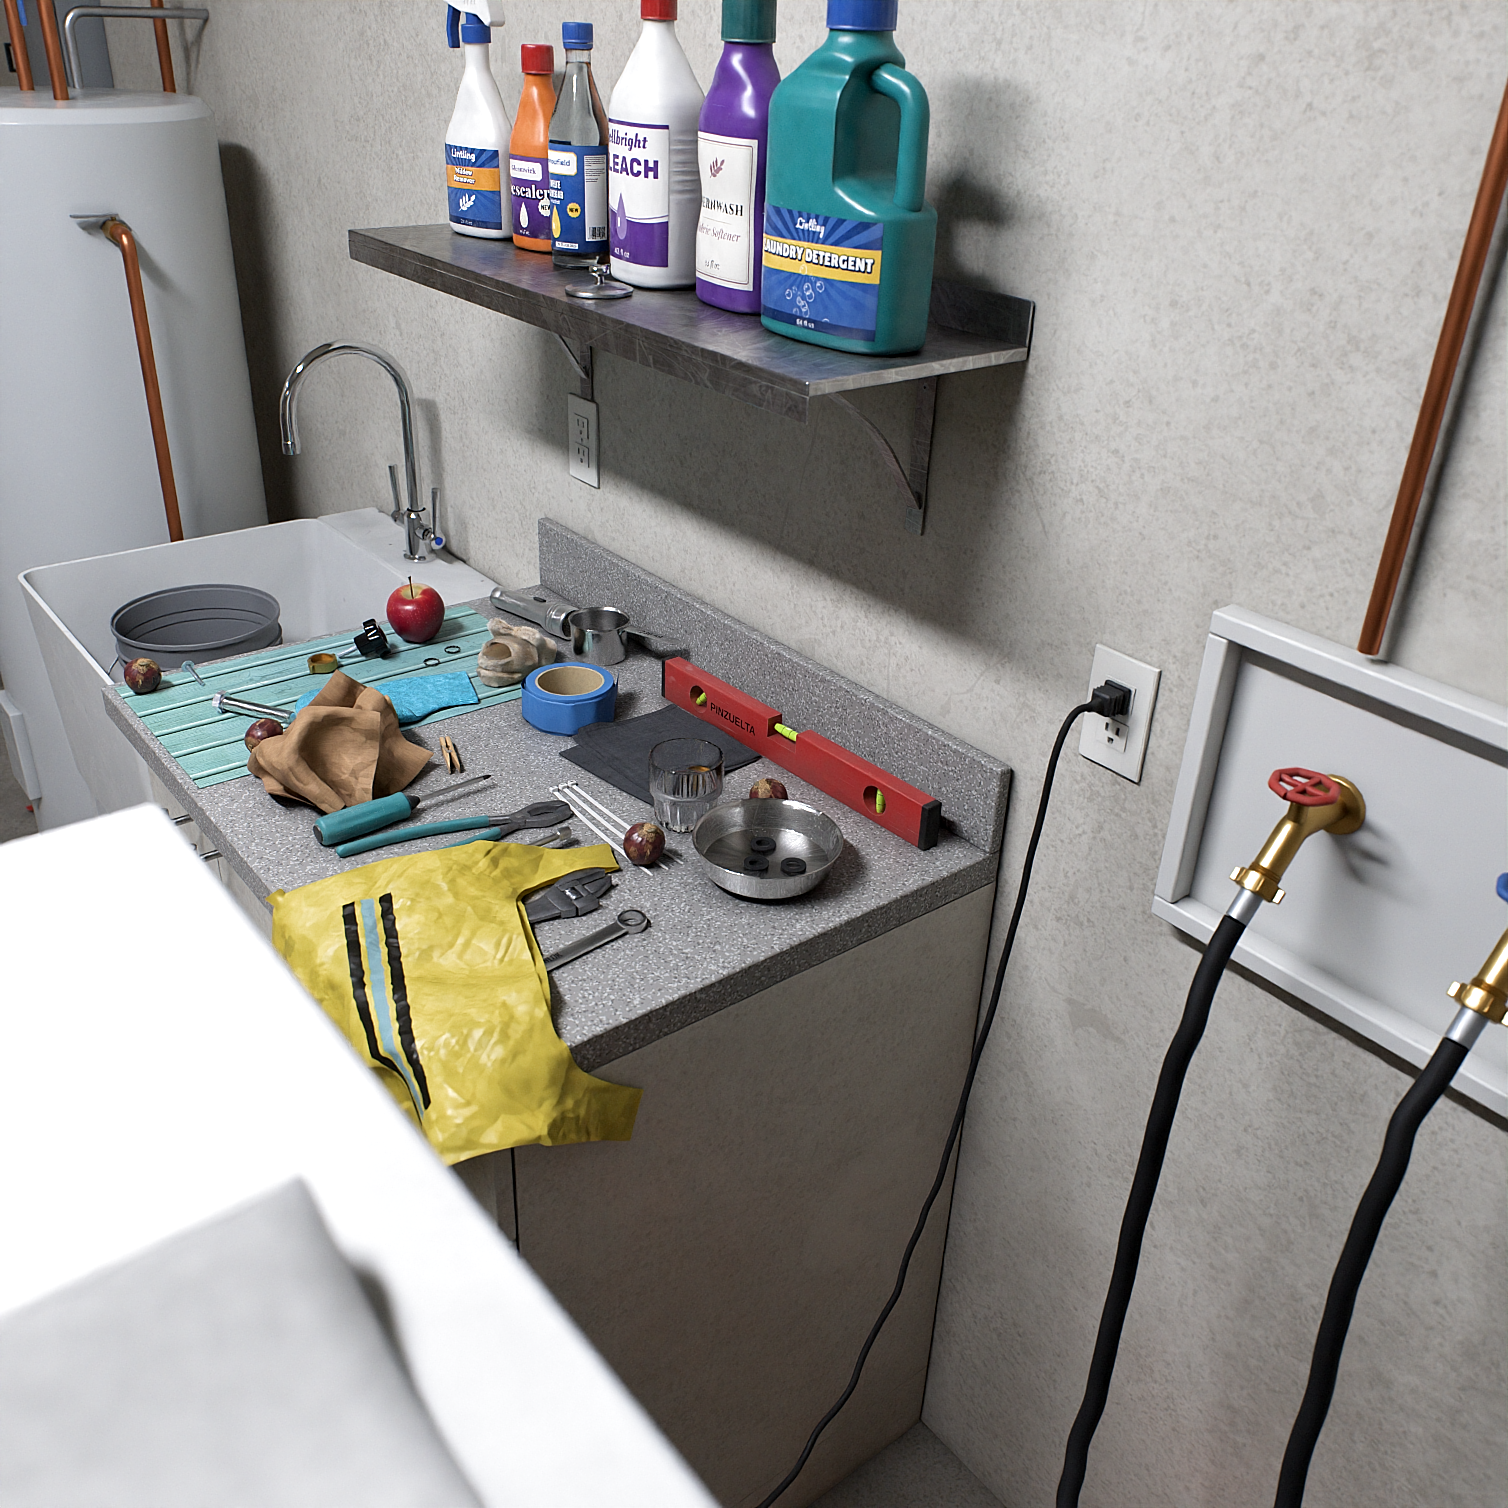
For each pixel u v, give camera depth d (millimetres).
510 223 1648
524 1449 365
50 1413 347
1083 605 1284
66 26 2373
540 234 1577
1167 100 1082
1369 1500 1305
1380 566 1020
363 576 2311
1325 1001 1156
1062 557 1288
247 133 2507
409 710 1636
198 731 1612
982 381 1307
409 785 1524
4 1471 337
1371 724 1085
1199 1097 1335
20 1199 433
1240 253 1069
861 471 1471
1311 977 1172
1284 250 1040
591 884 1350
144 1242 420
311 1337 375
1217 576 1163
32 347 2194
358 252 1678
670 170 1360
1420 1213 1175
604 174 1466
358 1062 495
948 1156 1364
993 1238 1652
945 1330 1784
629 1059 1213
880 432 1331
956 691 1448
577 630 1794
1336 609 1086
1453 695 1013
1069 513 1268
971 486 1354
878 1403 1786
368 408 2417
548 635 1891
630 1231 1312
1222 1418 1429
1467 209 933
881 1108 1507
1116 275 1161
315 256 2419
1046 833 1401
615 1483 358
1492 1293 1141
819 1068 1402
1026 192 1209
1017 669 1371
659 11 1327
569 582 1982
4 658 2520
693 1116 1303
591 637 1789
